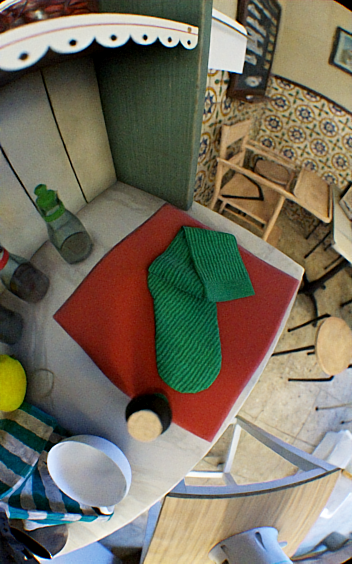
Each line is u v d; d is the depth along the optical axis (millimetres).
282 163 736
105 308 273
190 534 129
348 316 1159
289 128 911
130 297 281
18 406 178
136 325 264
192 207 359
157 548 103
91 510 119
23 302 275
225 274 292
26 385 203
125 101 202
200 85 141
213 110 517
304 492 149
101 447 147
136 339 256
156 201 366
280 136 1016
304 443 780
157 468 178
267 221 800
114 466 171
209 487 216
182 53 103
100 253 314
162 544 112
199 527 139
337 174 914
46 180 248
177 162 267
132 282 291
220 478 734
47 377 226
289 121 863
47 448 171
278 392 968
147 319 268
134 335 258
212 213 354
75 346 249
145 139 257
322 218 546
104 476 160
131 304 277
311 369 1012
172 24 51
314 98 577
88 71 148
